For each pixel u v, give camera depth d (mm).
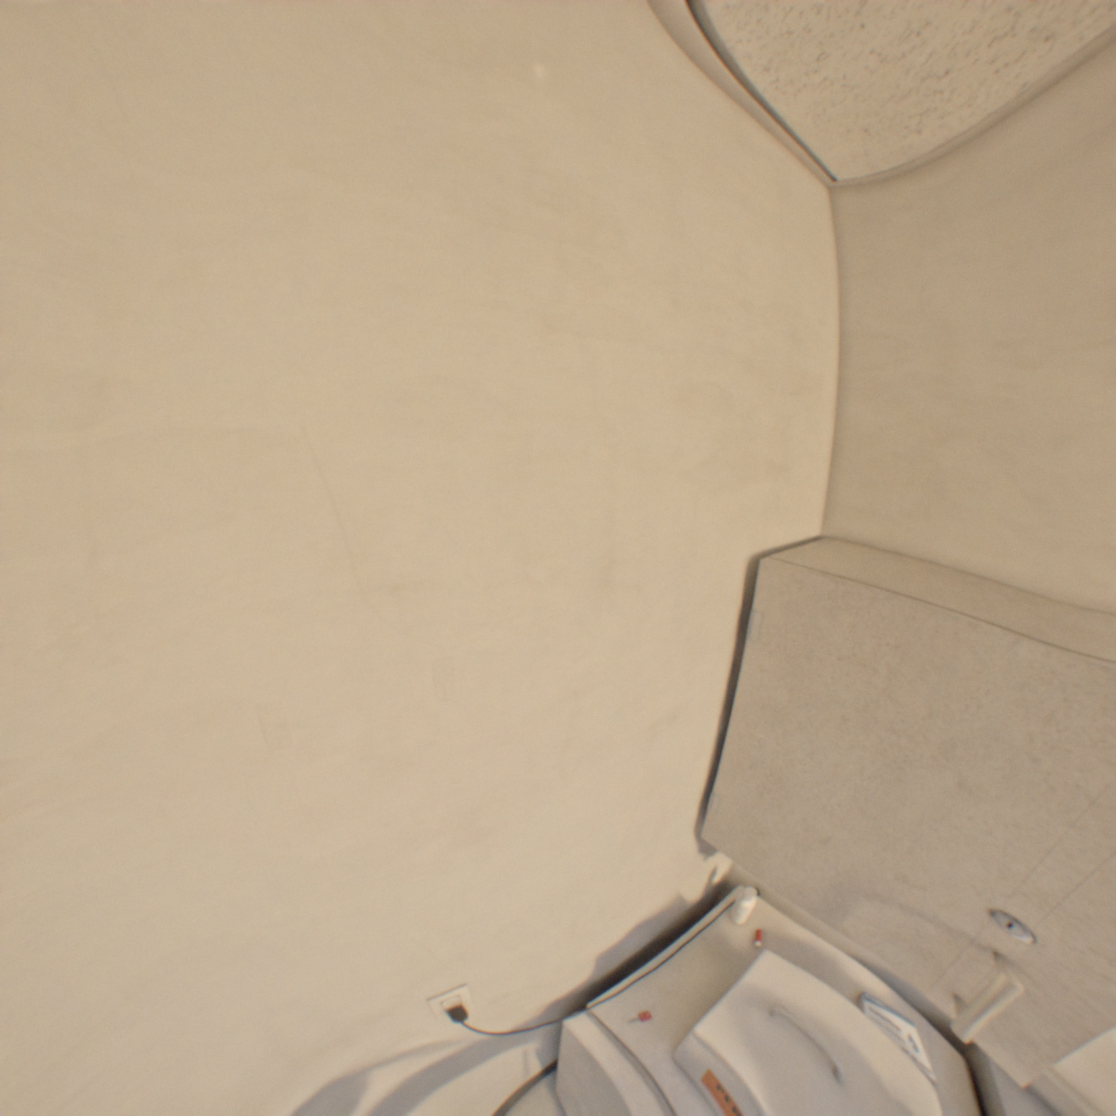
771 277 500
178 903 251
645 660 526
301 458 262
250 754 282
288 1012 338
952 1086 504
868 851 476
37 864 192
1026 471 432
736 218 436
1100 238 345
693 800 728
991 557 504
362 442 282
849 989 604
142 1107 272
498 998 577
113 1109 259
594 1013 651
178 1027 270
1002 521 480
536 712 440
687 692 605
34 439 154
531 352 337
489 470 344
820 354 618
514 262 307
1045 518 418
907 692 438
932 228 444
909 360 559
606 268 355
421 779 378
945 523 565
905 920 411
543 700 442
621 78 295
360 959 385
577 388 371
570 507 400
